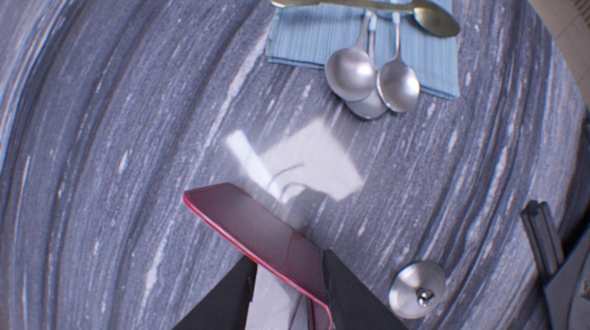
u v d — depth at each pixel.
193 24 0.256
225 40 0.255
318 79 0.252
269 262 0.133
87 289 0.250
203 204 0.142
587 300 0.180
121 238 0.251
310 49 0.236
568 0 1.041
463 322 0.243
